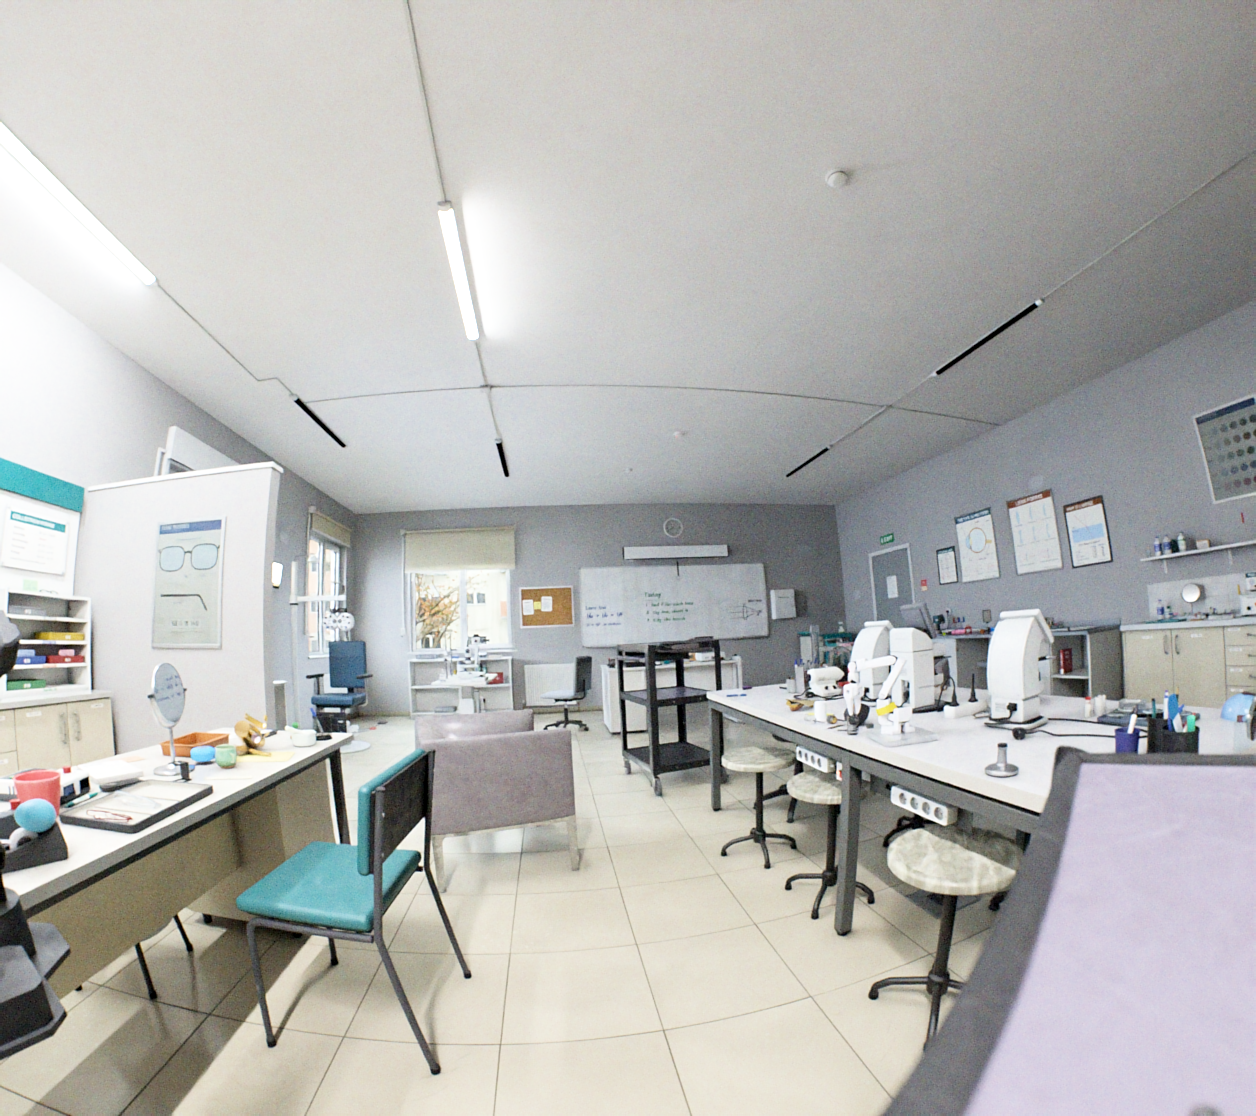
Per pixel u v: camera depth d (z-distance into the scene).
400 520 7.239
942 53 0.999
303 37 0.932
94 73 0.747
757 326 3.001
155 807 0.807
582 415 4.398
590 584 7.429
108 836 0.635
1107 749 0.820
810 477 6.480
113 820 0.697
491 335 3.017
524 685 7.163
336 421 3.992
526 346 3.192
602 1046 0.989
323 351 2.896
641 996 1.200
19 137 0.797
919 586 5.977
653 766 3.242
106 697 1.952
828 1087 0.750
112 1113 0.476
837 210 1.902
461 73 1.207
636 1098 0.801
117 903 0.785
